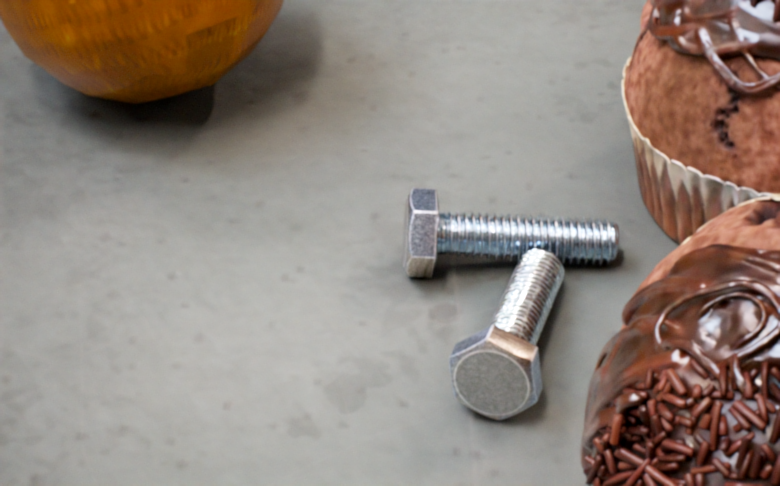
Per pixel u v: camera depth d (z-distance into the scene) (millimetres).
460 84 383
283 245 345
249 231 348
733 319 232
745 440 223
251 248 345
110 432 309
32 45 360
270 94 383
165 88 363
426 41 396
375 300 332
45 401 315
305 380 317
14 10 357
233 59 365
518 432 306
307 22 403
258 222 350
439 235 331
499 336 301
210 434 308
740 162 318
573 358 319
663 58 328
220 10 353
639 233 344
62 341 327
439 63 389
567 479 297
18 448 307
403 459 302
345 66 389
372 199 355
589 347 321
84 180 362
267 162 365
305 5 408
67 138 373
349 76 387
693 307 237
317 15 405
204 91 384
